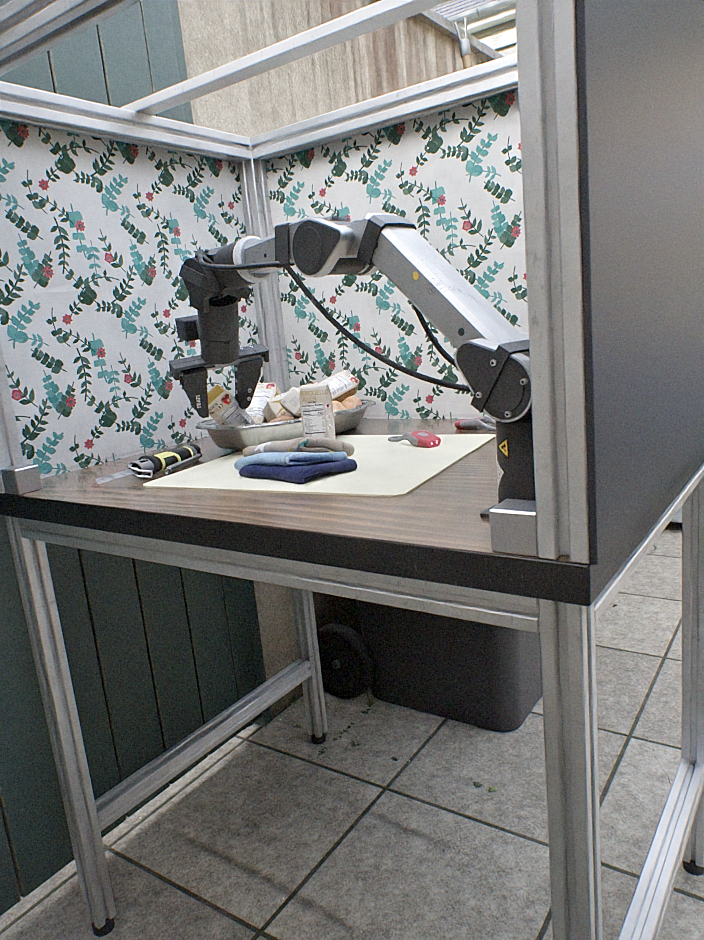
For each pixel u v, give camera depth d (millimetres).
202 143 1272
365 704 1794
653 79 593
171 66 1406
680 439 757
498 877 1209
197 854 1330
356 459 984
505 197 1149
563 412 514
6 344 1031
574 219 471
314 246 750
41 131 1062
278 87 1699
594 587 533
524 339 663
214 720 1385
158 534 810
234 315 991
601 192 485
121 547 877
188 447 1102
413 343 1307
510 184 1139
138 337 1223
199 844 1356
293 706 1817
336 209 1339
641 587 2347
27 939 1174
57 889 1277
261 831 1375
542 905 1144
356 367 1393
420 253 697
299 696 1861
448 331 672
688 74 711
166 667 1455
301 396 1012
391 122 1219
